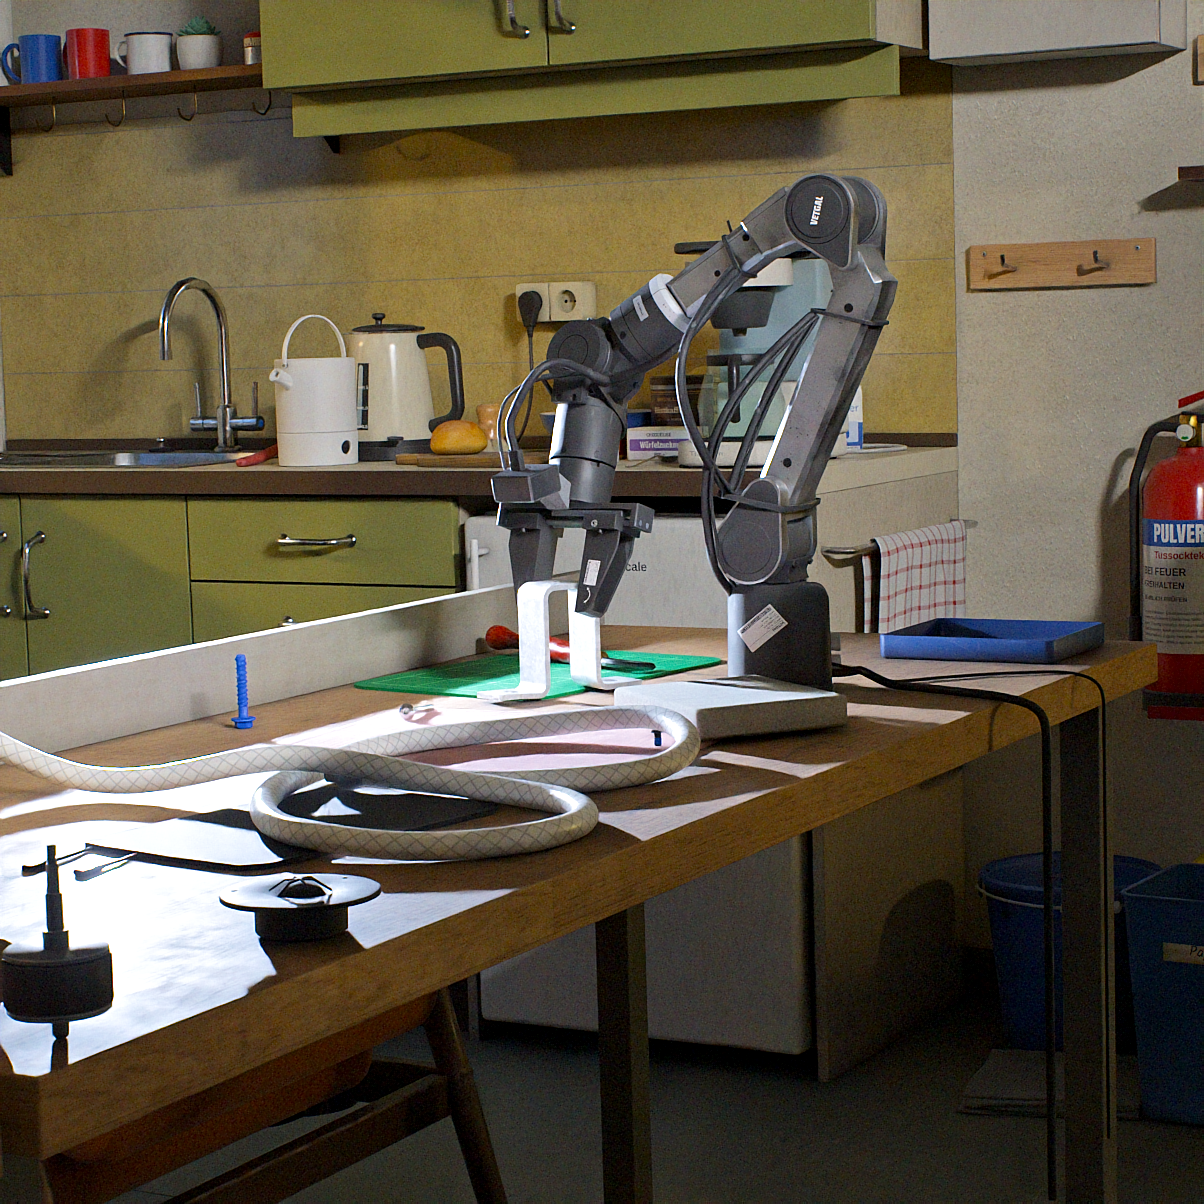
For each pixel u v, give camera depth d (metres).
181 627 4.431
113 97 5.063
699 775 1.907
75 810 1.844
